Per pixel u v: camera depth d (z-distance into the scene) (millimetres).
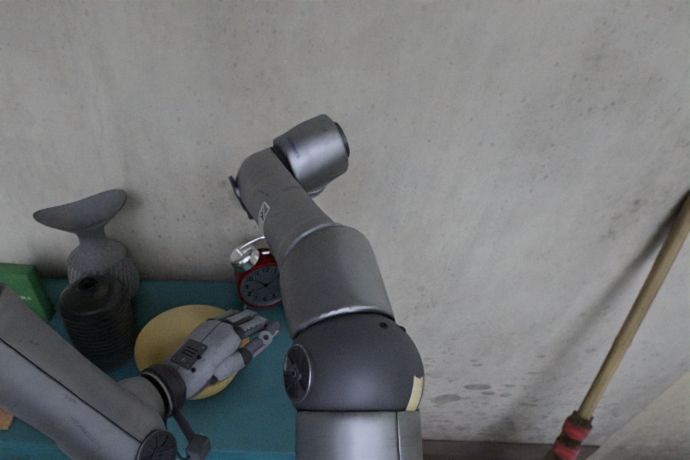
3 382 270
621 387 1143
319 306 283
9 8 606
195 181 784
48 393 289
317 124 444
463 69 630
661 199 757
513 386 1166
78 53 642
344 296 280
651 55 601
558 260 863
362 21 595
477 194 771
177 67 649
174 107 692
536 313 969
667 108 649
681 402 1177
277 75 650
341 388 250
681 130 671
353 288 283
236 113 693
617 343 884
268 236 377
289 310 308
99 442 324
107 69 656
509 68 626
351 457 244
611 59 609
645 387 1138
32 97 692
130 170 775
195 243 883
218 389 659
